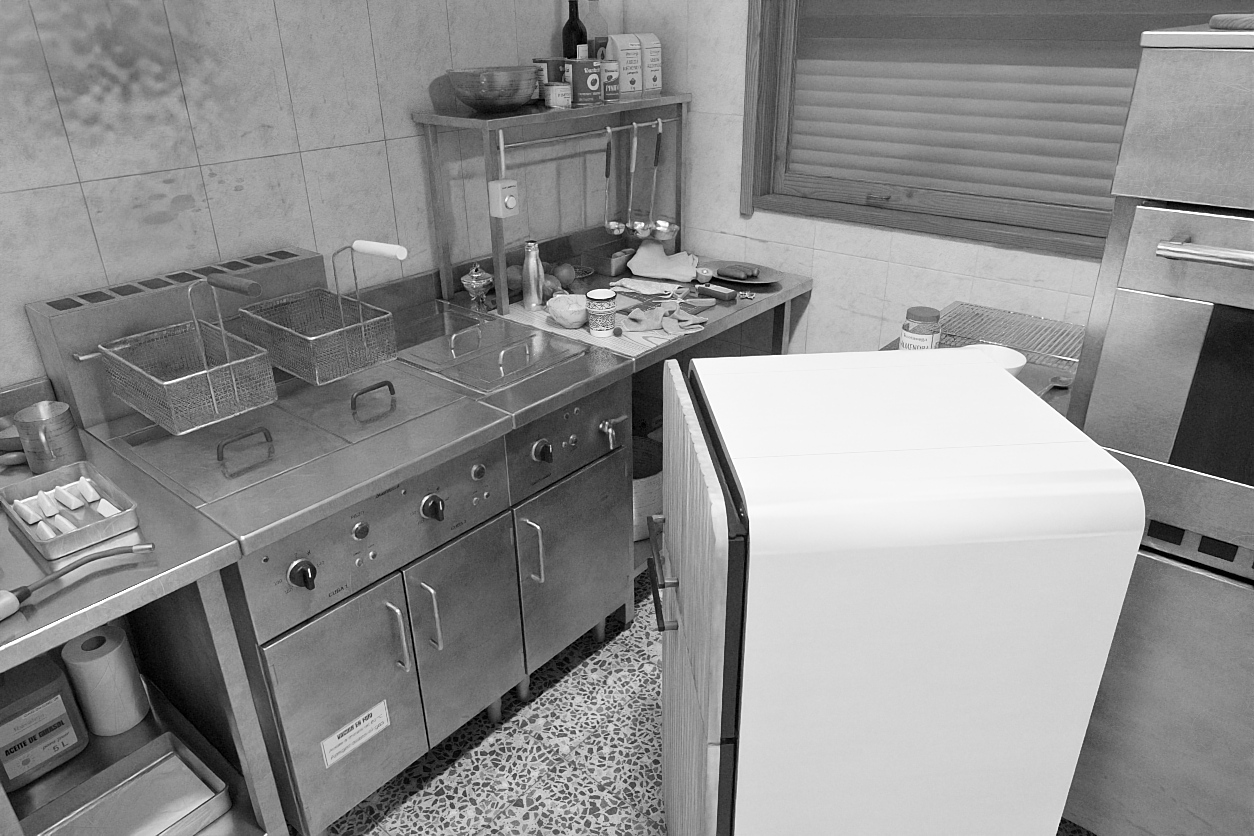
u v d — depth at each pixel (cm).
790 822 125.4
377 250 162.4
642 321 225.9
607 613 233.1
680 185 283.6
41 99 168.2
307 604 156.8
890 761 121.6
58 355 170.8
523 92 225.6
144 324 180.5
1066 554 108.2
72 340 170.8
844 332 270.2
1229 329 194.6
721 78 268.1
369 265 235.2
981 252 234.4
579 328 227.2
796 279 265.7
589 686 230.6
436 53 233.5
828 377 138.4
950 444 116.9
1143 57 120.3
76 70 171.3
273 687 155.0
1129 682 155.4
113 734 190.8
